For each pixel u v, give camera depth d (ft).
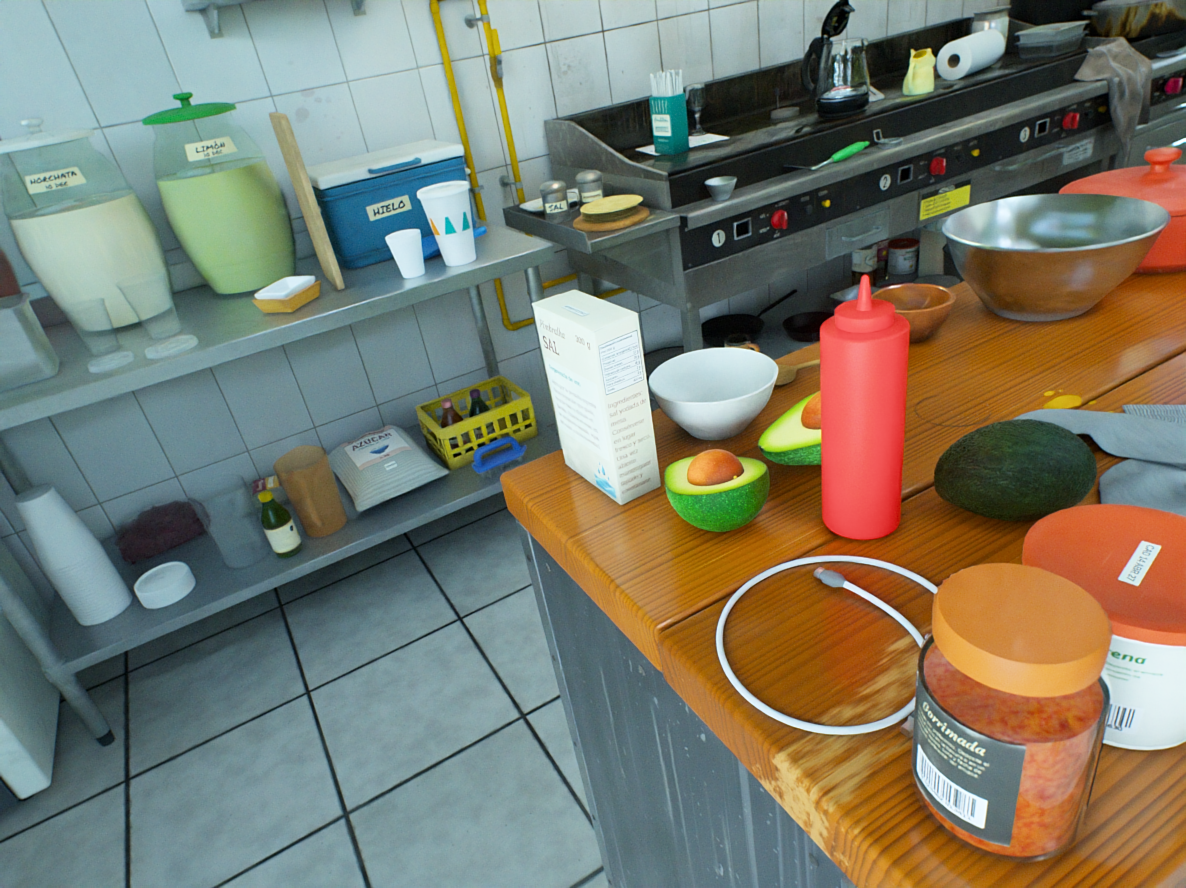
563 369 2.117
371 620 6.809
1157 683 1.193
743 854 1.762
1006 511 1.750
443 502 6.718
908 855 1.199
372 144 7.094
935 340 2.731
